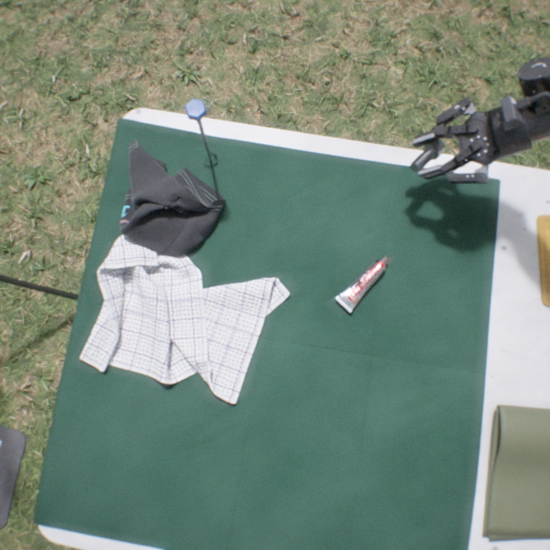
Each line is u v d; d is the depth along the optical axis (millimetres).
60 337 1668
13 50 1854
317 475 898
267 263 965
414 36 1884
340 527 883
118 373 925
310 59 1860
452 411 921
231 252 968
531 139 807
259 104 1804
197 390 921
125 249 933
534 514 885
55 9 1887
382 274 964
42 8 1888
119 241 949
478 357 939
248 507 887
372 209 987
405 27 1890
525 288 965
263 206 985
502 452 884
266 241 973
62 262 1713
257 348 936
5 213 1740
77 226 1736
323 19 1891
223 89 1834
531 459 888
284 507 888
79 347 929
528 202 995
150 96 1825
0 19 1879
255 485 894
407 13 1901
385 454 906
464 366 936
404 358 937
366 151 1010
